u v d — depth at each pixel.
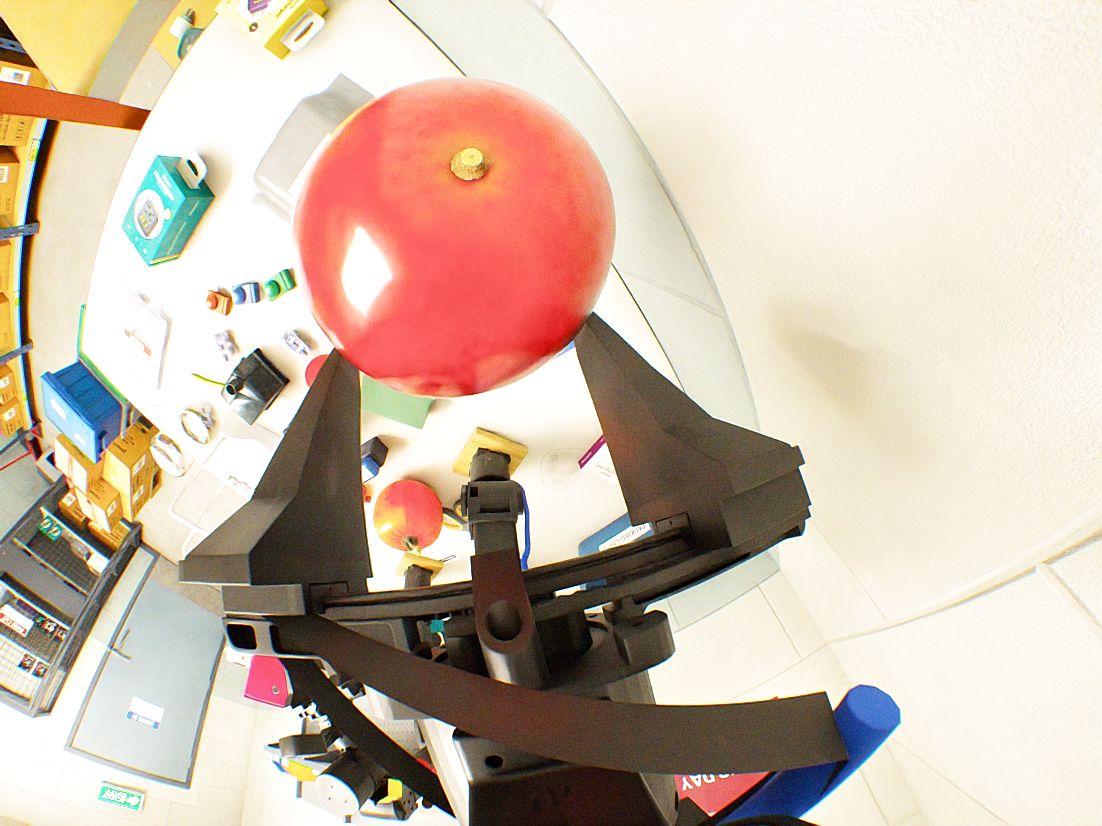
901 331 0.068
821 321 0.111
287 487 0.059
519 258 0.052
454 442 0.491
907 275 0.054
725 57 0.052
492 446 0.490
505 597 0.052
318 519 0.066
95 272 0.149
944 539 0.074
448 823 0.466
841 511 0.183
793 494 0.064
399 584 0.694
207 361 0.310
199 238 0.221
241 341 0.317
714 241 0.152
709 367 0.321
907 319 0.063
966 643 0.057
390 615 0.060
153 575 1.365
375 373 0.067
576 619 0.061
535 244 0.052
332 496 0.075
